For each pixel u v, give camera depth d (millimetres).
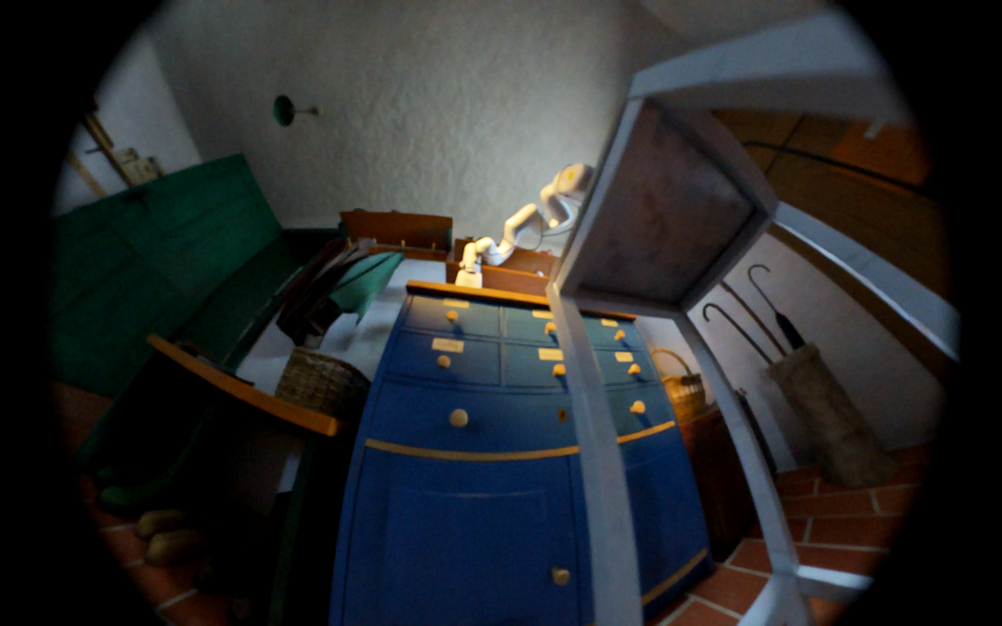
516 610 91
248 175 666
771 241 392
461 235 1671
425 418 295
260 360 532
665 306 330
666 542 152
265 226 973
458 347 412
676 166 143
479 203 1668
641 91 83
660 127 115
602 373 437
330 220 1524
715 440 309
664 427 346
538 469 268
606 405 171
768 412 340
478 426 307
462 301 509
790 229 100
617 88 787
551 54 667
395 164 1302
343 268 864
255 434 345
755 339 475
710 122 79
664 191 171
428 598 92
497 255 766
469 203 1664
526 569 142
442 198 1608
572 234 239
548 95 917
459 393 343
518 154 1311
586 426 161
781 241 336
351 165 1223
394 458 235
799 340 242
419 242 1358
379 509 172
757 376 434
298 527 110
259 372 499
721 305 680
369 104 857
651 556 138
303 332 650
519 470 263
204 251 479
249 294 934
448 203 1652
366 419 263
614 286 308
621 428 339
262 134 694
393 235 1291
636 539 168
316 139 944
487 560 148
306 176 1174
